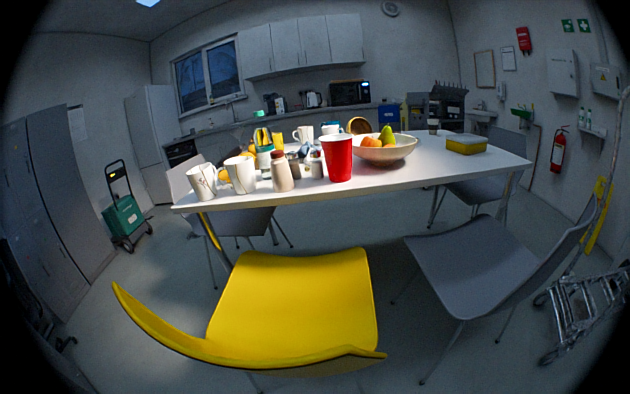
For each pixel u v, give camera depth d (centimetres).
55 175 47.3
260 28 179.8
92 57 77.9
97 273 83.8
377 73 236.0
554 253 12.3
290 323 41.5
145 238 152.1
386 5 187.5
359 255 59.6
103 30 72.3
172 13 144.4
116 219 111.6
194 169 51.9
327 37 188.8
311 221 164.0
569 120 62.5
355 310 42.0
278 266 61.3
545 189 109.1
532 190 130.1
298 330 39.4
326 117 207.0
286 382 48.6
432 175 47.7
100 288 71.8
